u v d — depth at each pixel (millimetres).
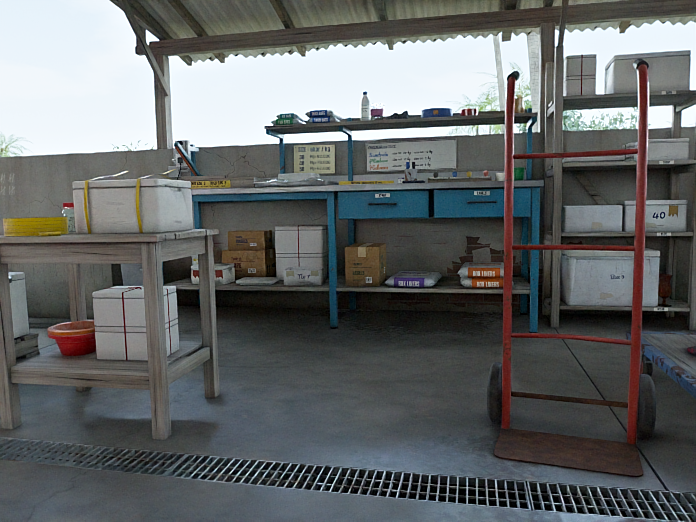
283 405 2094
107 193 1878
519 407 2024
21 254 1830
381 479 1571
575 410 1981
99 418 1989
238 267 3841
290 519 1324
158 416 1790
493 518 1310
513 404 2055
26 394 2261
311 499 1414
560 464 1561
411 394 2189
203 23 4093
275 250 3963
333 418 1956
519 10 3616
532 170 3664
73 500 1422
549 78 3521
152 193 1843
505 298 1760
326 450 1699
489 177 3157
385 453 1671
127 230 1877
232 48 4045
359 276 3400
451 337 3113
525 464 1579
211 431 1859
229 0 3808
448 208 3170
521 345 2906
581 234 3222
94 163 4336
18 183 4502
